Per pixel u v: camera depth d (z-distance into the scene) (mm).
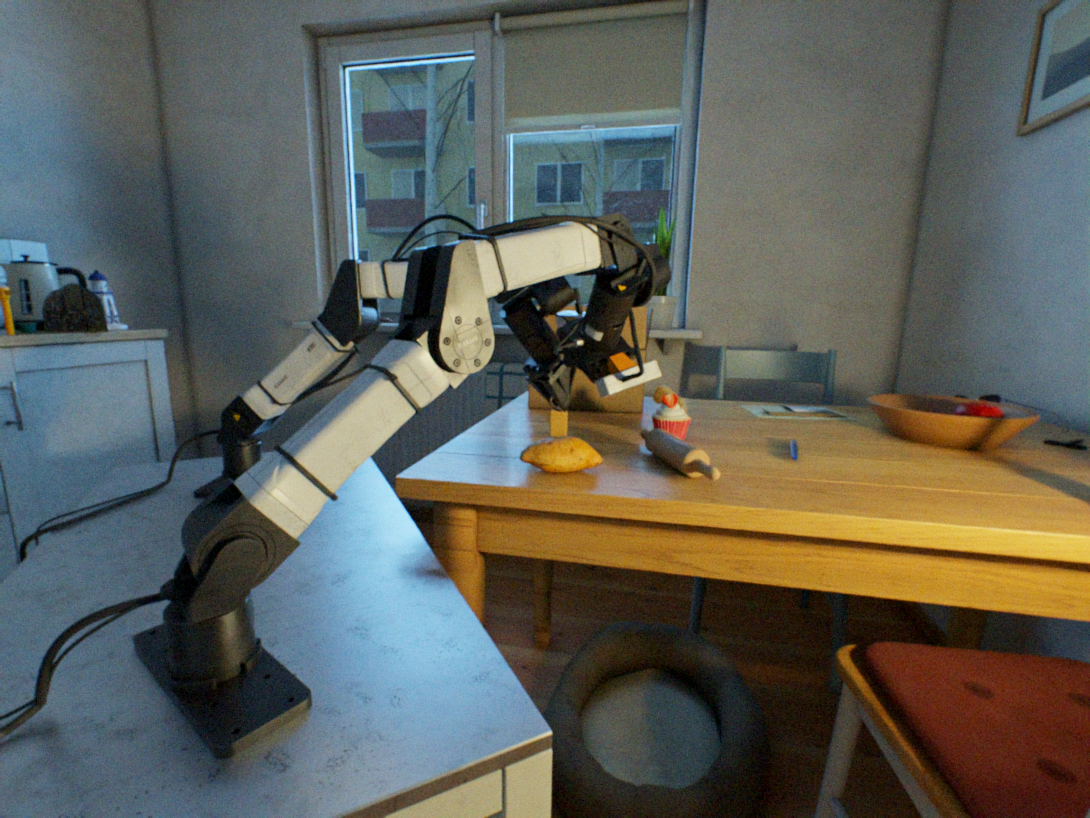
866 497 663
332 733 384
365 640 491
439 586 588
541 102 2067
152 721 393
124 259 2211
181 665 409
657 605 1746
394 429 490
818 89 1793
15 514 1460
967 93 1550
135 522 749
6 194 1798
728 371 1700
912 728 643
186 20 2229
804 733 1223
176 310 2466
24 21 1822
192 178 2361
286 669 436
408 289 537
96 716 397
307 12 2114
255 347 2455
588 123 2037
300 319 2378
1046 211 1210
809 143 1828
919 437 938
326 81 2233
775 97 1824
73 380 1597
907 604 1709
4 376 1418
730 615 1694
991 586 633
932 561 642
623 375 696
